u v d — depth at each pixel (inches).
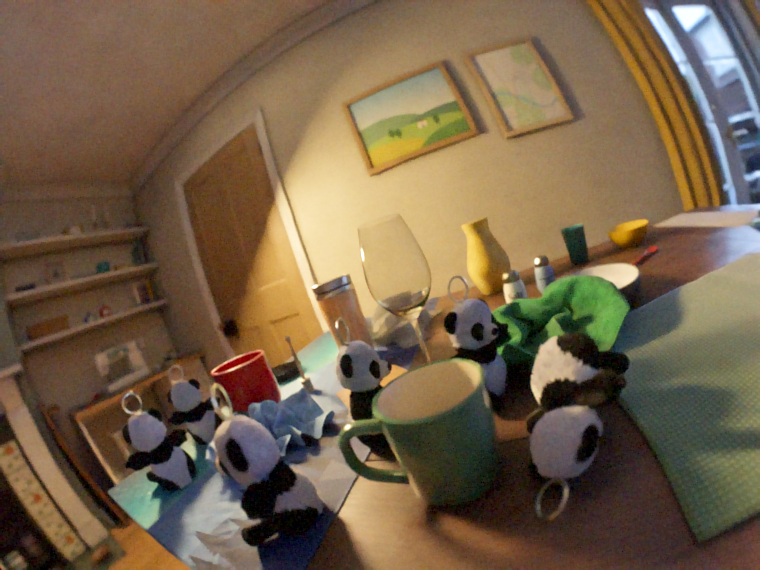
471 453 5.97
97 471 40.15
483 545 4.60
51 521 18.15
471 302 11.46
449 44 42.35
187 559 5.04
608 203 40.23
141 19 24.81
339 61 49.18
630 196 38.29
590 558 2.90
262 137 57.09
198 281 71.17
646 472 3.95
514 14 36.40
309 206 57.50
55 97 24.98
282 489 6.61
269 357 69.35
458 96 43.95
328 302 21.12
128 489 9.19
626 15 24.77
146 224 77.70
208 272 70.23
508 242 47.76
